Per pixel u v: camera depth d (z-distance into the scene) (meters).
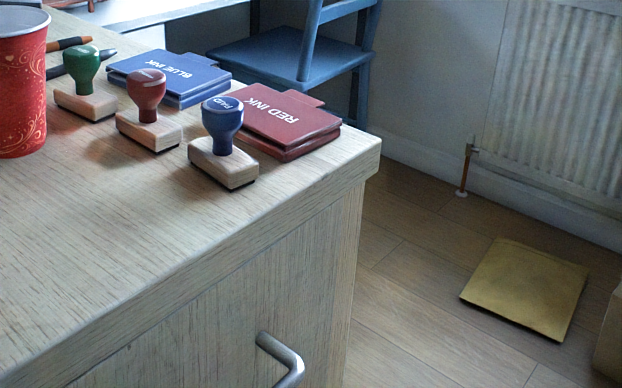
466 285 1.704
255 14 2.537
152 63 0.660
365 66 2.117
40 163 0.503
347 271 0.611
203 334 0.441
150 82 0.510
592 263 1.838
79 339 0.350
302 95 0.603
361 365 1.458
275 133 0.527
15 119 0.492
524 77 1.872
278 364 0.540
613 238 1.887
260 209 0.457
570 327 1.599
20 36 0.464
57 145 0.531
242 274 0.457
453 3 2.033
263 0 2.582
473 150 2.060
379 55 2.277
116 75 0.647
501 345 1.533
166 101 0.608
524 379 1.443
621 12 1.649
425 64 2.162
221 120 0.464
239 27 2.516
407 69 2.216
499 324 1.597
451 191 2.162
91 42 0.765
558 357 1.507
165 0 1.522
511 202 2.076
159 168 0.504
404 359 1.480
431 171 2.250
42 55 0.497
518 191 2.048
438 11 2.075
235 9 2.468
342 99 2.450
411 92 2.231
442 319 1.604
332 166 0.518
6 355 0.328
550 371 1.468
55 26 0.814
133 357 0.390
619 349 1.425
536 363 1.487
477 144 2.117
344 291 0.619
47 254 0.402
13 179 0.480
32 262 0.395
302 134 0.527
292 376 0.462
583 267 1.796
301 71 1.822
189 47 2.336
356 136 0.569
